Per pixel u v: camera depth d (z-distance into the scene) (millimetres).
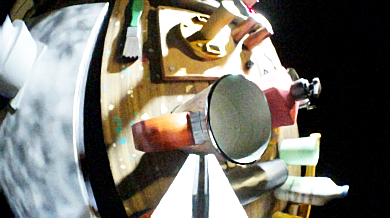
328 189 163
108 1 915
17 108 60
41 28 86
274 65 440
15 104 55
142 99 199
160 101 212
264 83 200
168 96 221
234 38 345
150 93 207
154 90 211
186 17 237
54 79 113
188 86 243
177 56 224
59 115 113
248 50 370
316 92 126
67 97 124
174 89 228
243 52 353
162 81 221
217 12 186
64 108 119
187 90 240
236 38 342
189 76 229
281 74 182
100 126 524
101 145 508
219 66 266
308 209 272
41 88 98
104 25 207
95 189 432
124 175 160
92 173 449
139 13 210
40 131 90
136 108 192
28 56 63
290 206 350
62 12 113
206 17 257
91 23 152
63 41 122
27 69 70
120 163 162
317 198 174
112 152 160
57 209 69
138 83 200
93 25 154
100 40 249
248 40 352
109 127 166
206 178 52
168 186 187
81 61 140
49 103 105
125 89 189
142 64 209
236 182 177
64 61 124
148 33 226
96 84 800
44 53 99
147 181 174
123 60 194
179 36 232
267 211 280
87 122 493
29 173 55
